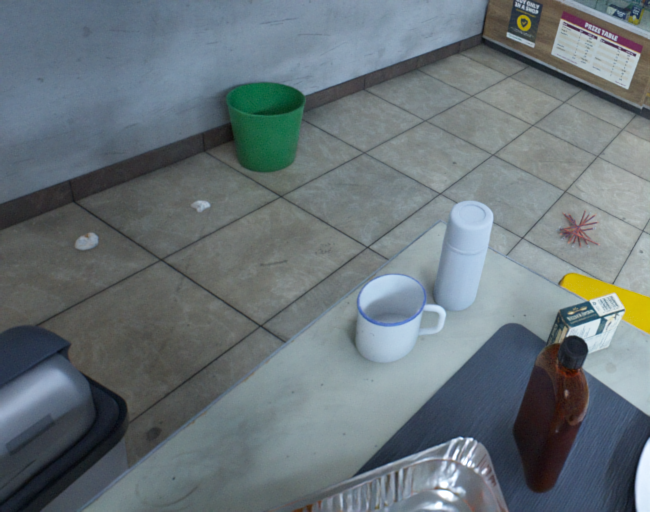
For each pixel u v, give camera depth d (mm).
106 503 525
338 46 2430
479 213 793
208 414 617
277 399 652
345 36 2444
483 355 781
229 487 564
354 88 2633
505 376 763
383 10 2607
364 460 622
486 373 758
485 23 3533
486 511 589
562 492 652
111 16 1550
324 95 2463
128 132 1731
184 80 1831
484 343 799
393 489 585
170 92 1803
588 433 726
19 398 645
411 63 2984
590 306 806
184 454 578
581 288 1350
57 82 1495
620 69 3283
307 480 590
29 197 1540
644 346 884
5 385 645
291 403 653
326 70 2423
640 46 3184
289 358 699
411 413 684
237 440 603
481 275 914
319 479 594
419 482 601
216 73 1930
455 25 3255
